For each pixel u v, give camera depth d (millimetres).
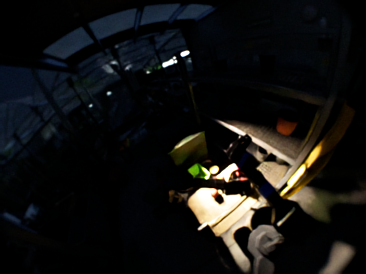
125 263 773
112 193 1799
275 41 1370
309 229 118
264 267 226
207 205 643
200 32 2882
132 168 2227
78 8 565
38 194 1515
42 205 1822
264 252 271
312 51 867
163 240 999
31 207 1070
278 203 212
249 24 1550
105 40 1959
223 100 1053
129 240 1040
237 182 377
